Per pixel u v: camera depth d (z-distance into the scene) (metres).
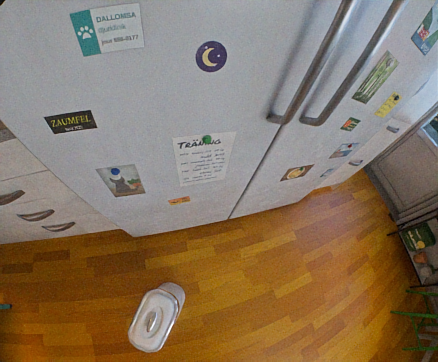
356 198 1.454
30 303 0.539
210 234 1.032
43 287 0.616
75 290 0.673
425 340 0.673
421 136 1.092
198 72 0.218
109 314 0.661
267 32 0.182
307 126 0.405
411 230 1.034
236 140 0.387
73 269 0.731
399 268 1.081
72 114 0.198
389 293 0.938
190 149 0.369
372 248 1.162
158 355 0.601
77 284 0.694
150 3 0.120
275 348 0.700
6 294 0.499
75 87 0.168
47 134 0.203
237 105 0.295
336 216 1.282
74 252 0.784
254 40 0.190
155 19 0.137
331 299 0.892
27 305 0.525
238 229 1.082
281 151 0.484
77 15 0.099
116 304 0.700
